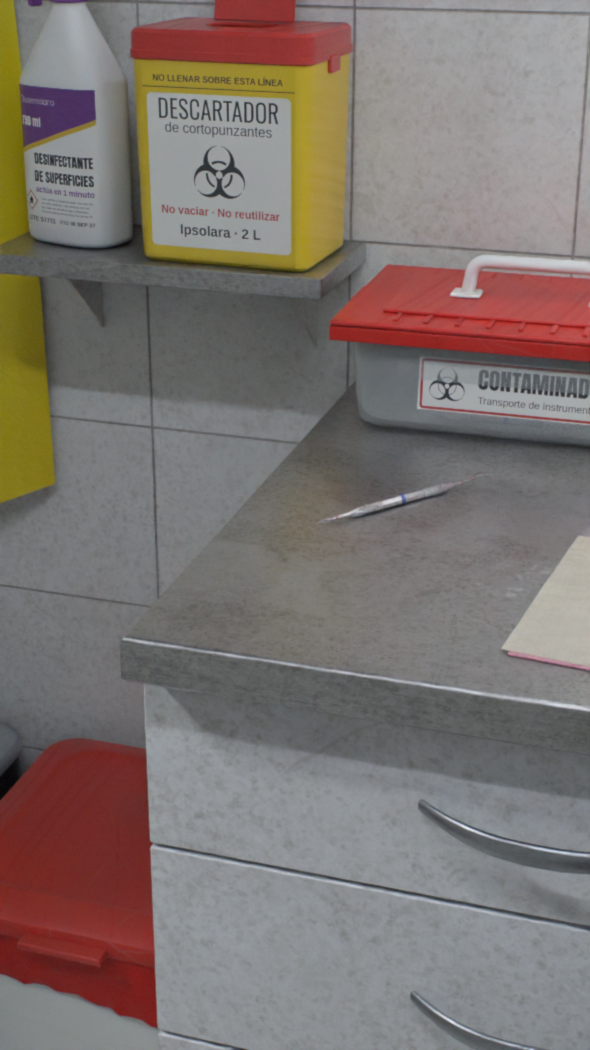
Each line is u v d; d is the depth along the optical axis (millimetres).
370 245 1360
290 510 1042
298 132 1205
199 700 899
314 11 1297
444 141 1305
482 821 871
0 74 1376
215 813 927
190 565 958
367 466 1120
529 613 891
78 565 1587
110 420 1509
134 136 1388
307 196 1228
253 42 1187
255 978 968
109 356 1482
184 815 935
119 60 1365
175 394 1476
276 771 901
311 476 1101
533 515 1035
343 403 1255
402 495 1048
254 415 1459
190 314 1439
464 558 969
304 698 845
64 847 1429
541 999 906
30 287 1460
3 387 1488
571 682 820
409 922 914
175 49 1210
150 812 942
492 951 903
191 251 1275
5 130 1396
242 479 1489
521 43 1255
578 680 822
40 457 1526
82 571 1588
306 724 882
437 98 1293
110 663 1622
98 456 1529
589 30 1236
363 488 1080
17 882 1380
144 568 1563
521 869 875
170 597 915
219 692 861
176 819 938
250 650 853
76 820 1470
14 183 1417
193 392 1469
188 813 933
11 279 1450
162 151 1249
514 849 834
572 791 845
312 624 883
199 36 1200
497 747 849
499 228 1319
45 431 1519
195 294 1430
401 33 1282
